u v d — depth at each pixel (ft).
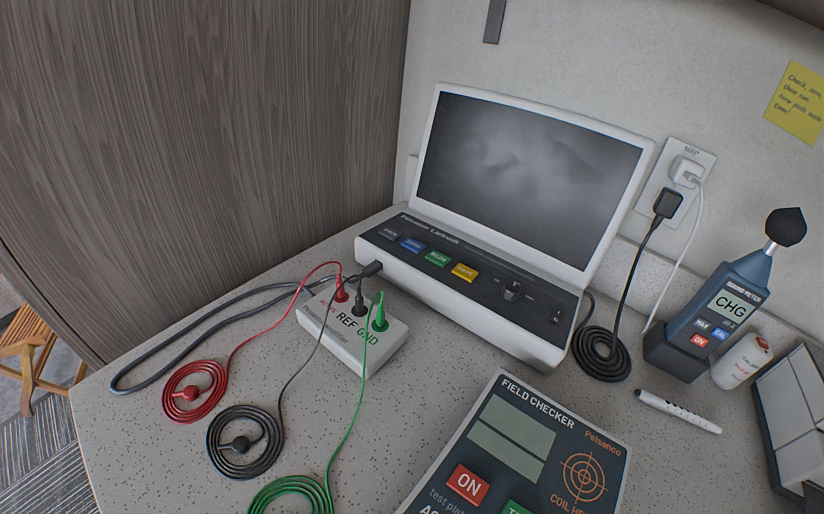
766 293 0.619
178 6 0.562
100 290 0.709
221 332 0.908
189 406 0.674
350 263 1.316
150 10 0.508
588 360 0.978
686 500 0.541
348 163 1.523
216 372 0.783
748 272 0.651
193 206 0.918
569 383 0.905
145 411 0.620
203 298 1.106
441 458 0.601
